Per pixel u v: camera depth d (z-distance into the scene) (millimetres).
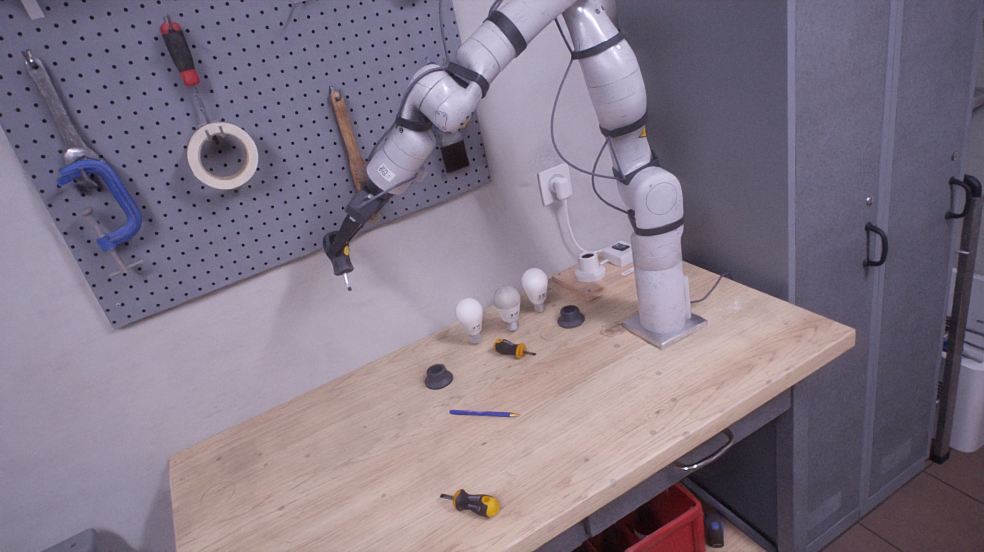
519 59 1369
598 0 1040
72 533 1230
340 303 1346
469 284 1484
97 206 1064
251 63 1108
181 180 1112
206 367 1254
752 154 1252
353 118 1219
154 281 1141
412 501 1013
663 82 1392
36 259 1066
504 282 1529
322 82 1173
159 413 1239
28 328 1091
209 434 1299
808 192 1239
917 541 1703
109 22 996
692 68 1303
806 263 1305
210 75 1084
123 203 1044
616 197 1611
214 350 1252
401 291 1406
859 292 1430
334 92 1168
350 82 1196
